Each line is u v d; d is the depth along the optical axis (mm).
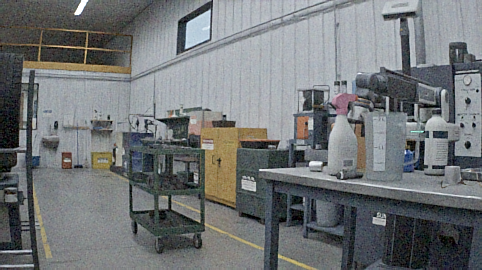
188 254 3207
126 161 8891
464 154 2201
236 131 5165
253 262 3049
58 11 9950
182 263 2958
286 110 5095
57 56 14931
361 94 1340
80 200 5400
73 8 9802
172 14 8557
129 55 11496
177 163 8044
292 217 4659
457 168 965
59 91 10000
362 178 1160
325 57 4483
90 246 3199
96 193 6142
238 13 6125
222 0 6600
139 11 10568
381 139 1075
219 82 6615
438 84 2340
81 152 10389
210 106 6867
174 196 6276
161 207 5279
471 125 2159
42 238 3249
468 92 2174
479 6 2788
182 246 3440
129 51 11113
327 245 3542
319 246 3514
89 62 15731
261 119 5556
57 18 10630
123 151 9126
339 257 3156
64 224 3886
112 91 10876
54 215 4262
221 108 6499
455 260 2051
